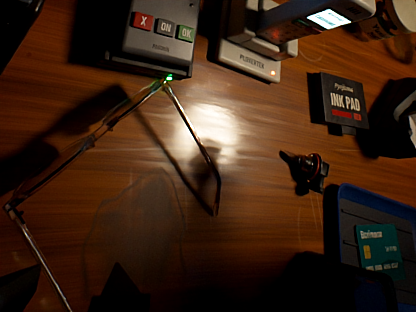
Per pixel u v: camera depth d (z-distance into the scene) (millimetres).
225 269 373
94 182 323
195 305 346
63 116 323
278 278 406
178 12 374
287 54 462
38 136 308
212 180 391
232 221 392
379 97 637
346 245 474
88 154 326
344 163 528
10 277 179
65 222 303
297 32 427
